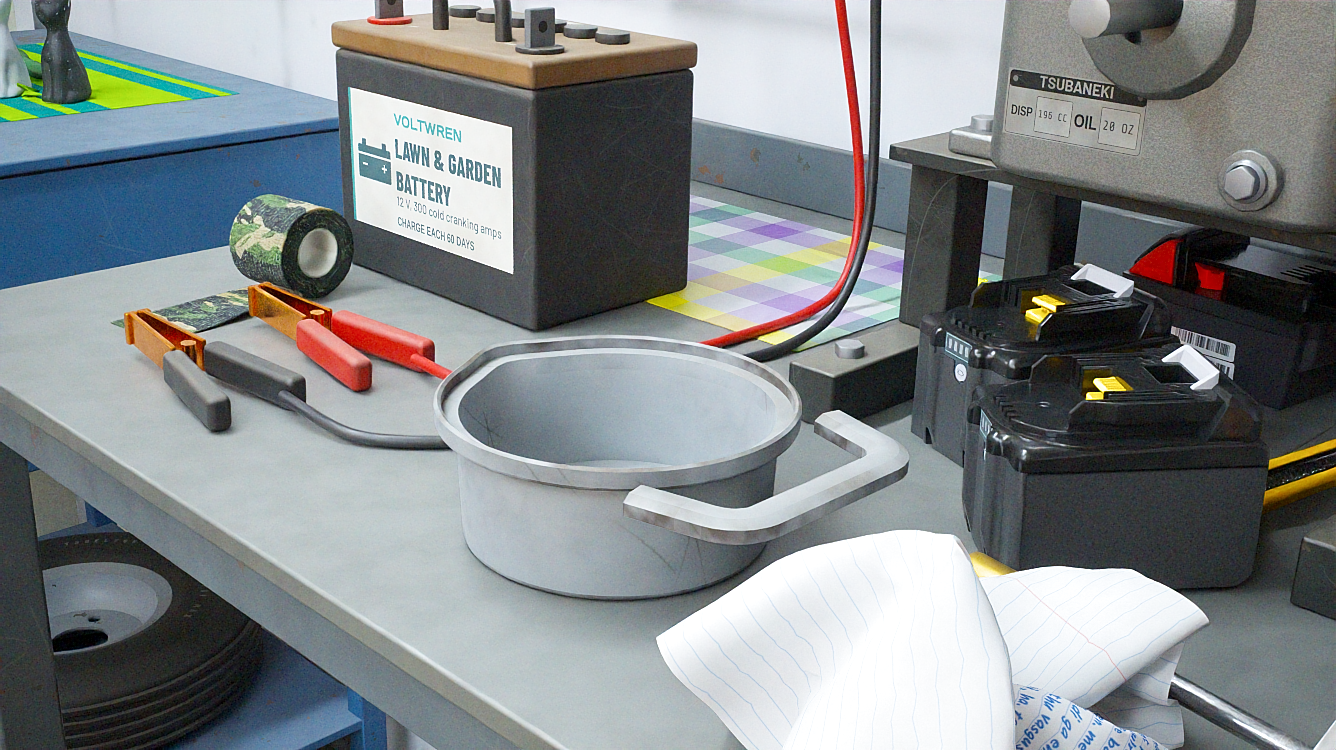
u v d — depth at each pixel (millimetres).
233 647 1704
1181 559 588
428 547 614
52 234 1302
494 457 558
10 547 914
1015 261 864
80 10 1987
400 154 915
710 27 1203
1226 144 619
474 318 889
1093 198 685
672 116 898
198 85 1606
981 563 552
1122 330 698
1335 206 603
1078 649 460
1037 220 847
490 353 663
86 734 1589
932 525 646
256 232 899
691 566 577
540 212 843
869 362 749
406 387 781
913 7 1062
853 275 873
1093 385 609
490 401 648
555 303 870
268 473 677
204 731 1702
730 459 557
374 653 583
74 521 2415
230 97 1551
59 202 1299
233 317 868
